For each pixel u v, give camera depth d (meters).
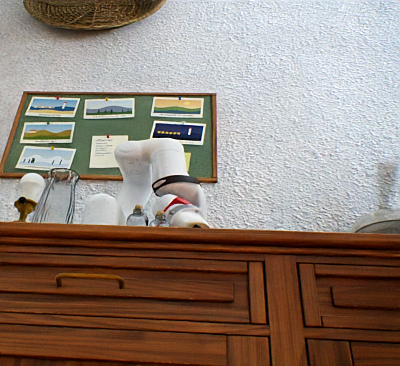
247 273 1.150
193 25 2.462
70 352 1.054
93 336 1.072
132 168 1.705
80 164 1.943
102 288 1.143
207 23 2.465
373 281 1.126
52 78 2.278
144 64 2.303
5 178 1.936
